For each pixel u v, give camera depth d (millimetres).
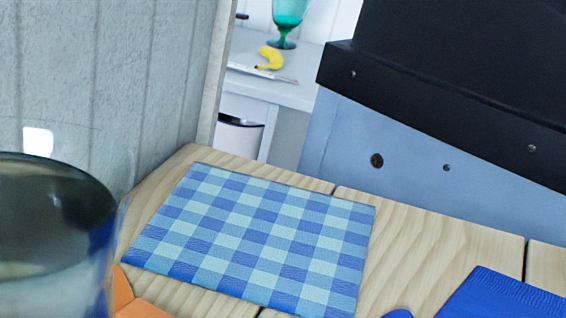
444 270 580
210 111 758
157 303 502
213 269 541
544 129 779
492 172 838
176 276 529
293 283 536
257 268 549
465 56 850
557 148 772
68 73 481
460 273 578
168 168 689
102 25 503
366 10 952
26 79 437
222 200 638
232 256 560
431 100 879
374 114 956
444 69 874
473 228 645
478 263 594
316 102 1038
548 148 779
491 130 825
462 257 600
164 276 532
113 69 541
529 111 803
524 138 797
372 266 574
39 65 445
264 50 1988
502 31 810
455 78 865
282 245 583
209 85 745
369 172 984
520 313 536
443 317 521
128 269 535
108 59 528
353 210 646
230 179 675
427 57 889
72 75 487
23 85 436
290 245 584
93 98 526
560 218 789
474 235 634
